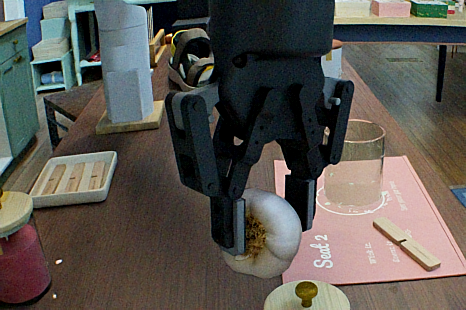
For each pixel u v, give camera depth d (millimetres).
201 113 276
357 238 608
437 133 3399
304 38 284
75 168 737
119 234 605
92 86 2816
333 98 357
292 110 328
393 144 860
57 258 553
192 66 1052
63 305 482
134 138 871
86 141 861
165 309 491
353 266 560
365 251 586
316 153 353
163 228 621
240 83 291
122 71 858
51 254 559
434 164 2977
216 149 317
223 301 507
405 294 524
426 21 2853
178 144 290
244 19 275
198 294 515
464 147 3209
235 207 315
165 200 682
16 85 2768
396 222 641
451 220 653
